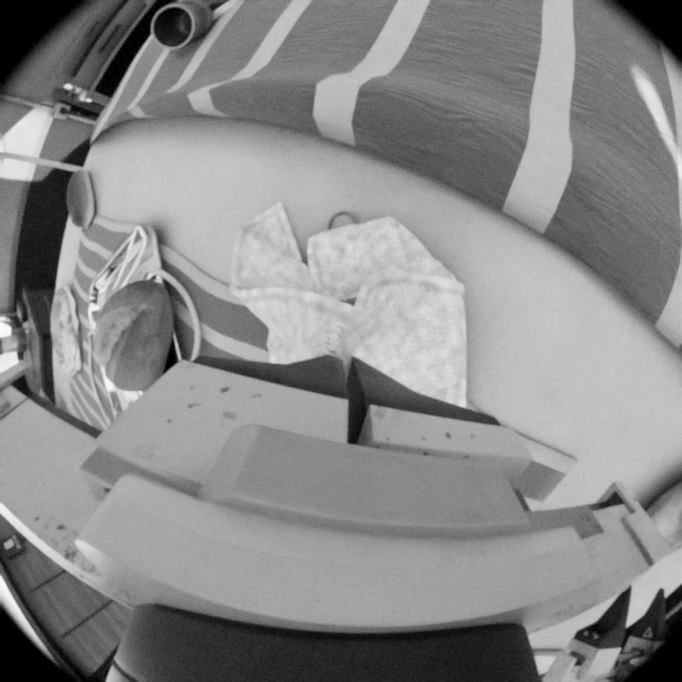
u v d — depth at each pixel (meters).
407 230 0.182
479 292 0.190
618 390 0.159
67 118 0.745
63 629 0.213
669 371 0.138
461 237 0.188
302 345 0.141
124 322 0.213
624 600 0.096
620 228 0.124
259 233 0.236
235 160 0.241
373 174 0.202
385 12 0.159
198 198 0.262
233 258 0.197
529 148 0.131
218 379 0.051
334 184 0.213
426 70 0.162
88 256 0.369
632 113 0.107
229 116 0.215
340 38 0.180
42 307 0.716
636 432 0.154
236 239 0.199
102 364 0.228
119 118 0.241
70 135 0.843
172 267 0.282
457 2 0.133
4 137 0.439
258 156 0.232
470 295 0.192
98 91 0.802
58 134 0.764
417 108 0.144
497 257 0.182
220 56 0.226
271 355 0.221
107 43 0.456
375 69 0.172
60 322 0.386
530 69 0.134
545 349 0.179
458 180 0.167
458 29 0.144
